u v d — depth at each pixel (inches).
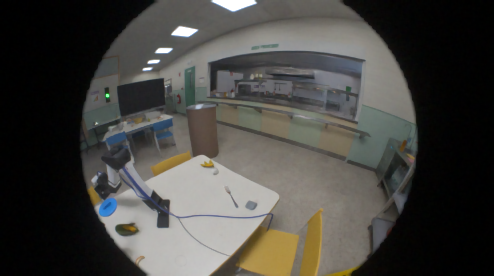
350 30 43.96
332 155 87.72
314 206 47.91
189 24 71.76
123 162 13.41
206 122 73.03
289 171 73.70
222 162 80.85
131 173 14.52
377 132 58.28
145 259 9.64
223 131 132.67
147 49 98.32
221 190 29.39
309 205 48.88
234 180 33.14
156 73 241.72
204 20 70.06
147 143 99.30
